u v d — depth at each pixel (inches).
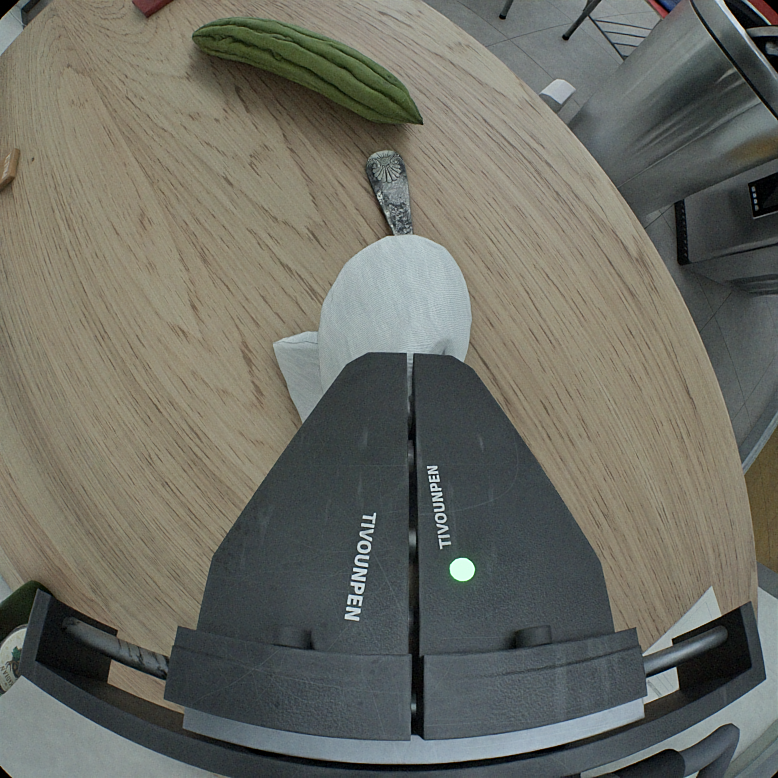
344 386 3.46
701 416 8.06
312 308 7.51
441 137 7.13
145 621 8.34
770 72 6.44
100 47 6.05
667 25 11.09
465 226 7.39
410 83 6.92
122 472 7.79
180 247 7.24
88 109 6.48
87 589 8.20
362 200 7.27
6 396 7.42
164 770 8.07
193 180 7.06
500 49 33.16
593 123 24.91
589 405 7.91
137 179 6.96
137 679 8.70
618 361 7.81
